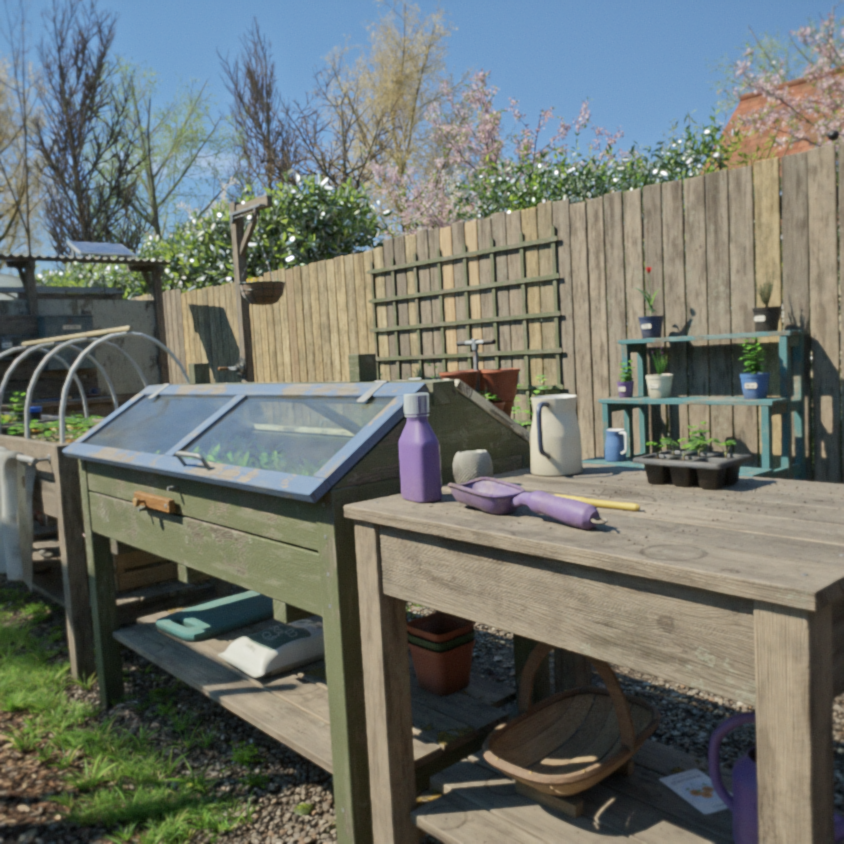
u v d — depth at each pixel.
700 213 4.079
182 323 8.639
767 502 1.230
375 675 1.391
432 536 1.255
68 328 6.889
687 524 1.113
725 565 0.904
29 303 7.078
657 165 5.448
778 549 0.959
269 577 1.645
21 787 2.012
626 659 1.000
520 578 1.122
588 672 1.762
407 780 1.416
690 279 4.154
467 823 1.369
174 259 9.837
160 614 2.616
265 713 1.839
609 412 4.137
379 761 1.406
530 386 4.999
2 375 6.731
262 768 1.981
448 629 1.991
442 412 1.619
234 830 1.785
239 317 5.659
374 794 1.427
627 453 4.284
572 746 1.549
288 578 1.588
